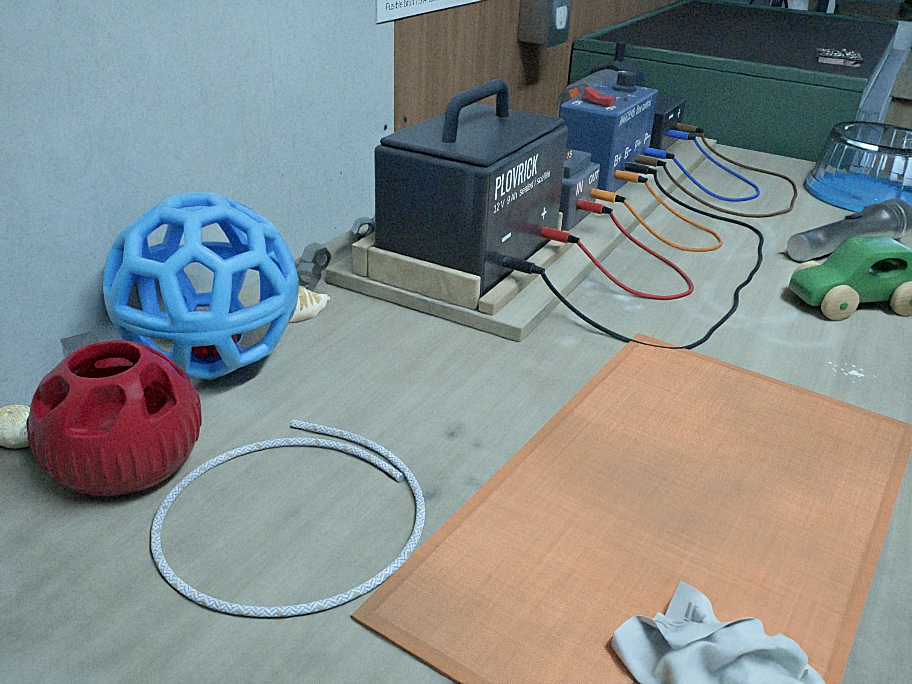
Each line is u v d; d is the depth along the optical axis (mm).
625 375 626
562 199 821
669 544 469
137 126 593
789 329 709
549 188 753
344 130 817
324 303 698
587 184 847
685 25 1460
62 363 471
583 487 510
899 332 713
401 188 676
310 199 800
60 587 427
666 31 1393
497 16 1033
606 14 1374
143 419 461
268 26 681
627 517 488
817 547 472
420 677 389
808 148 1164
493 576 443
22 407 522
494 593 432
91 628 405
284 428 555
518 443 552
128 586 430
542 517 485
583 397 598
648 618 399
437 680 388
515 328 664
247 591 430
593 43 1252
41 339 572
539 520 482
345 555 456
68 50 527
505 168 654
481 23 1002
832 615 428
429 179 658
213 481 505
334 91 785
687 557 461
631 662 389
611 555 460
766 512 497
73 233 570
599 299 743
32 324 562
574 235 804
